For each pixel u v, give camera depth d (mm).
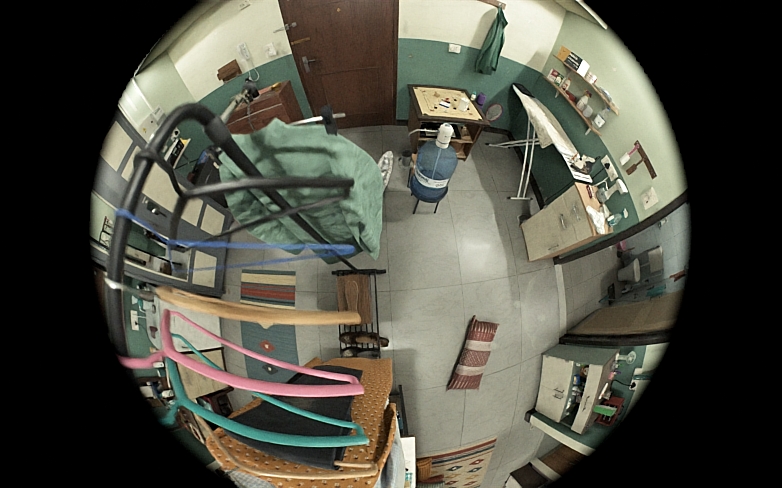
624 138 431
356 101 1718
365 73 1389
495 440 826
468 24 800
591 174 911
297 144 319
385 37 1016
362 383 575
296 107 1564
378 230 841
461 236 1616
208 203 1212
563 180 1294
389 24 883
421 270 1518
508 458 623
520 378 1116
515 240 1600
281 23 655
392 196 1749
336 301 1428
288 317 136
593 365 501
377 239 799
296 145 321
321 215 576
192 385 516
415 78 1469
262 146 293
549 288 1418
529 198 1743
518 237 1611
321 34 895
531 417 814
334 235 764
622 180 571
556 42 580
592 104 628
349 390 137
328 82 1430
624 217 597
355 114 1890
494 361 1217
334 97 1626
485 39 884
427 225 1651
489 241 1599
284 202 382
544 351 1188
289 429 173
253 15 438
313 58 1125
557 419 525
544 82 1085
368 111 1871
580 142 945
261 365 1169
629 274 1064
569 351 918
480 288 1456
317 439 98
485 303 1409
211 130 146
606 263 1456
